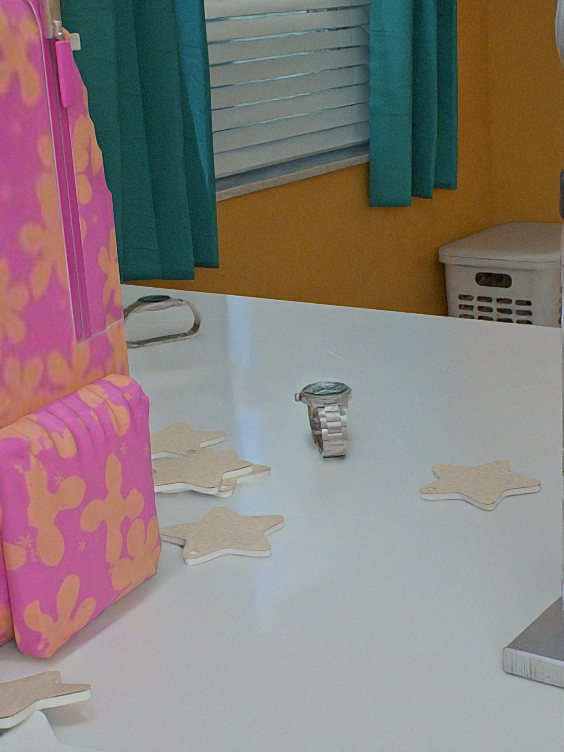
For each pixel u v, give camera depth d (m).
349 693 0.631
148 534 0.741
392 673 0.647
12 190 0.650
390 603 0.720
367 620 0.702
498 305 3.206
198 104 2.428
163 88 2.321
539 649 0.631
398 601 0.722
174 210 2.387
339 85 3.015
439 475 0.883
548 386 1.078
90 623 0.720
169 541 0.819
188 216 2.387
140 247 2.428
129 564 0.724
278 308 1.404
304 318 1.354
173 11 2.278
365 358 1.194
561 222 3.514
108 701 0.639
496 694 0.621
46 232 0.677
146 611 0.730
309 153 2.950
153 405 1.099
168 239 2.412
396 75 2.978
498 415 1.015
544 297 3.133
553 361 1.146
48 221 0.678
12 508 0.649
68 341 0.701
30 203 0.664
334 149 3.038
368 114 3.142
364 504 0.859
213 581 0.762
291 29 2.848
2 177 0.643
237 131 2.777
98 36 2.202
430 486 0.865
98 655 0.684
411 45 2.954
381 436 0.986
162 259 2.432
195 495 0.895
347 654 0.668
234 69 2.738
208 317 1.386
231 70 2.729
